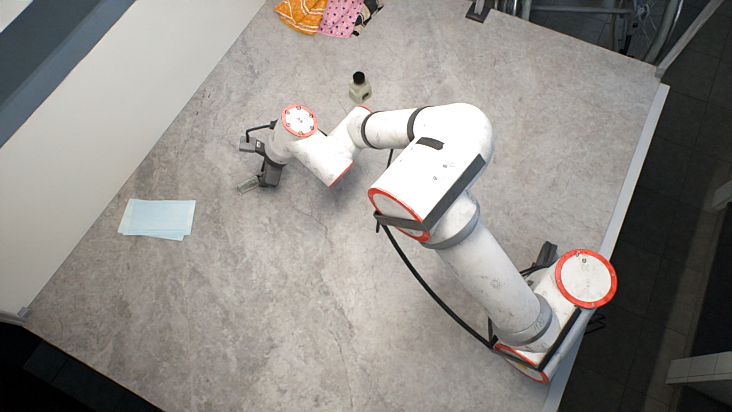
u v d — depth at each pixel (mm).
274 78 1420
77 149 1111
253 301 1170
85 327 1157
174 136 1354
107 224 1257
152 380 1106
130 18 1091
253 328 1145
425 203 677
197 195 1282
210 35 1362
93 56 1046
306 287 1179
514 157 1298
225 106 1387
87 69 1046
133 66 1157
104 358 1128
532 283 1102
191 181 1298
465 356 1107
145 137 1298
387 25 1484
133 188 1295
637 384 1917
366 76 1413
